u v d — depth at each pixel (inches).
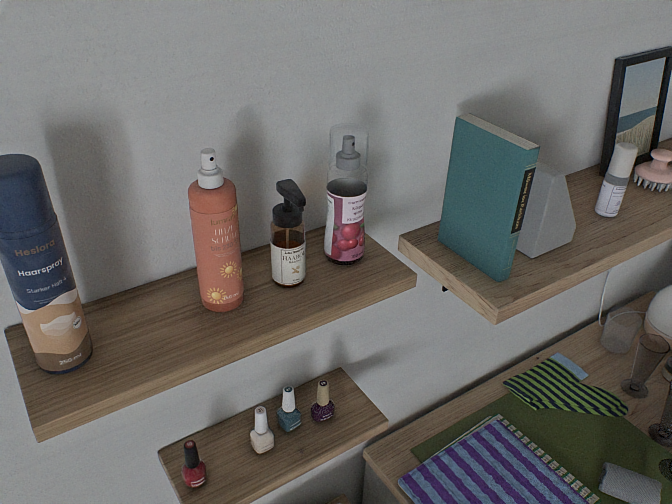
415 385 44.20
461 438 43.08
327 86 26.77
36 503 29.38
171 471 31.13
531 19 31.90
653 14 37.80
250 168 26.65
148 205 24.75
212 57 23.14
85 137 21.96
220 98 24.17
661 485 38.30
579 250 33.55
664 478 41.17
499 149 28.10
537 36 32.82
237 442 32.71
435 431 44.24
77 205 23.06
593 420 45.24
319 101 26.93
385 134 30.15
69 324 20.95
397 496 40.34
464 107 32.38
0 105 19.89
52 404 20.68
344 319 35.68
